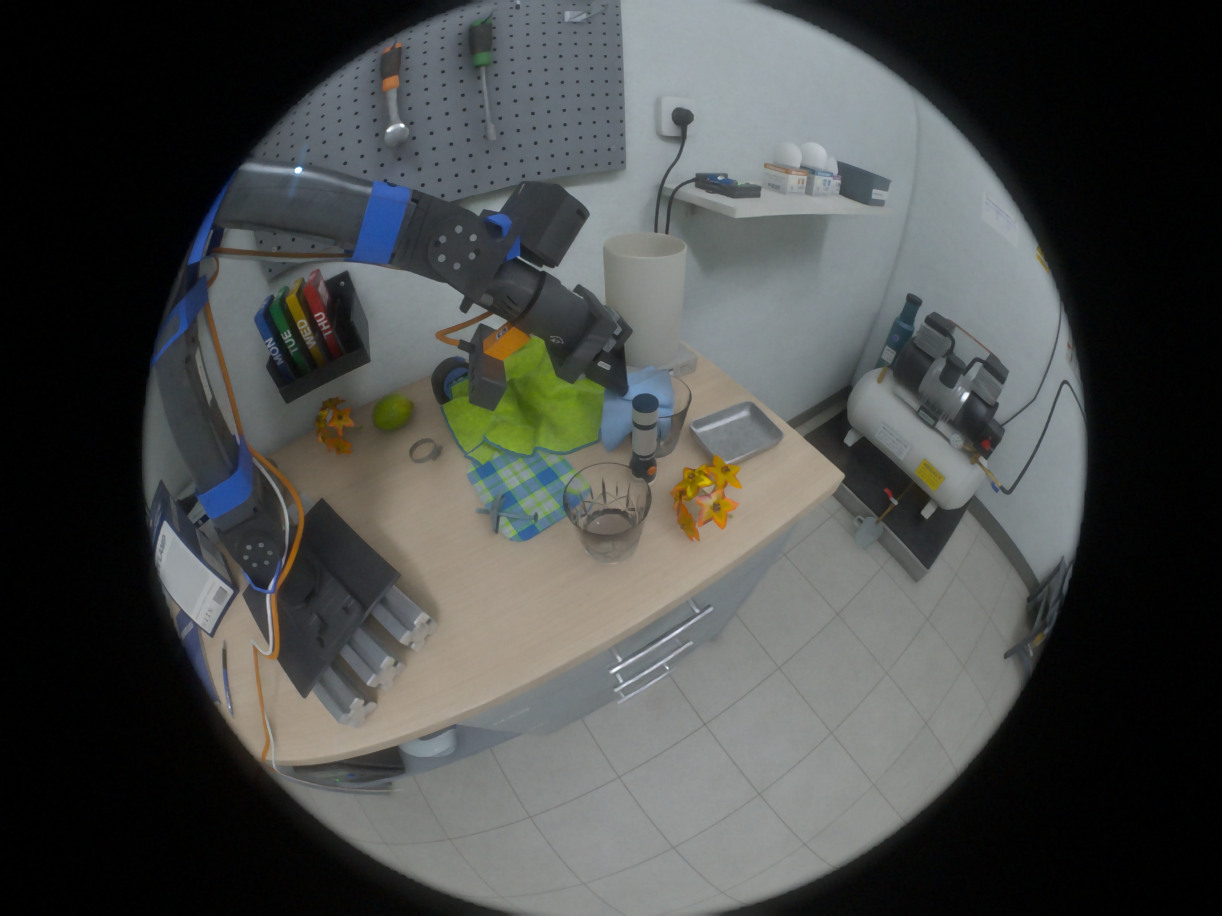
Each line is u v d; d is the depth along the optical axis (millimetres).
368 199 186
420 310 572
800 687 1013
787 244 914
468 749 699
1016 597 1018
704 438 528
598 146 510
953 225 940
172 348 115
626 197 623
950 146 673
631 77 450
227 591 338
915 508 1306
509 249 273
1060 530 789
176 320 108
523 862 655
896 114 694
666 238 523
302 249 378
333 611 313
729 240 811
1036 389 860
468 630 364
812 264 1025
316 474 508
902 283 1317
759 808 762
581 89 423
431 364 648
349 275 460
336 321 417
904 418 1207
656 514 454
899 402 1228
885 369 1242
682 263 484
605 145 514
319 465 520
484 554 424
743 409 555
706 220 742
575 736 961
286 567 271
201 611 280
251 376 447
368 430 568
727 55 457
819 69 517
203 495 183
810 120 644
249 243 320
